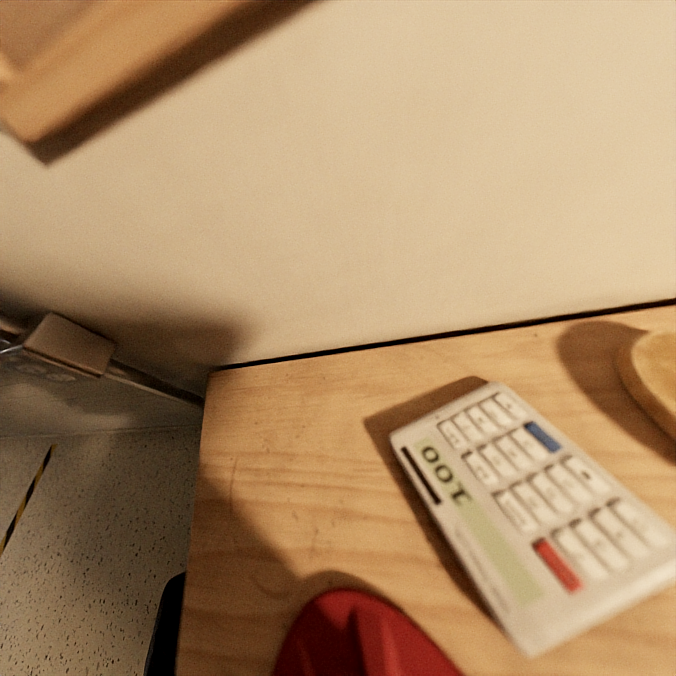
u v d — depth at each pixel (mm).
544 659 127
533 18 84
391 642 143
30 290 214
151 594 597
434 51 91
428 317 245
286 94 102
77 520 796
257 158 123
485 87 99
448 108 105
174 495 734
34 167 127
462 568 155
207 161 124
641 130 111
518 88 100
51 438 1102
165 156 122
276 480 227
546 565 139
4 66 84
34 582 717
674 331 179
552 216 148
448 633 142
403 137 114
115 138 116
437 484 176
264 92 101
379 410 234
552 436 173
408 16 84
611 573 130
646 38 88
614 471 159
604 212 146
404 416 223
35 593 696
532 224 153
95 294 218
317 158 122
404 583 160
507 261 180
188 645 178
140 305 232
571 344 212
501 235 161
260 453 248
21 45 82
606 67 94
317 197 140
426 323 254
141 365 362
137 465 848
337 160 123
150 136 115
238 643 169
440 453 187
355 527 186
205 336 283
